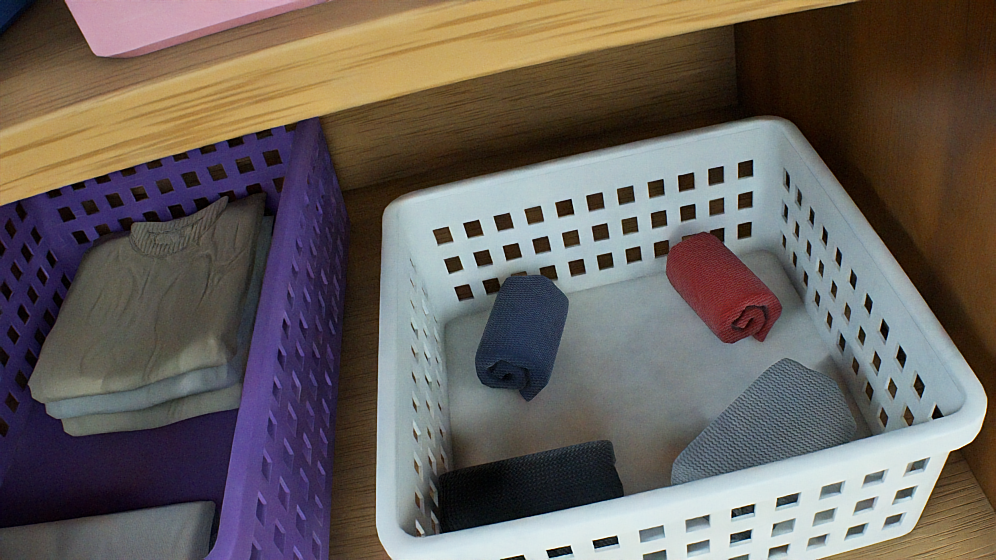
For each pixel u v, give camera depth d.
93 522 0.457
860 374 0.432
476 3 0.160
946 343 0.339
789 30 0.537
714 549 0.355
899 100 0.400
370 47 0.164
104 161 0.172
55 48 0.202
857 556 0.377
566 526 0.312
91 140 0.168
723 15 0.167
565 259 0.546
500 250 0.537
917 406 0.366
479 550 0.316
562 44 0.168
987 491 0.382
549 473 0.385
